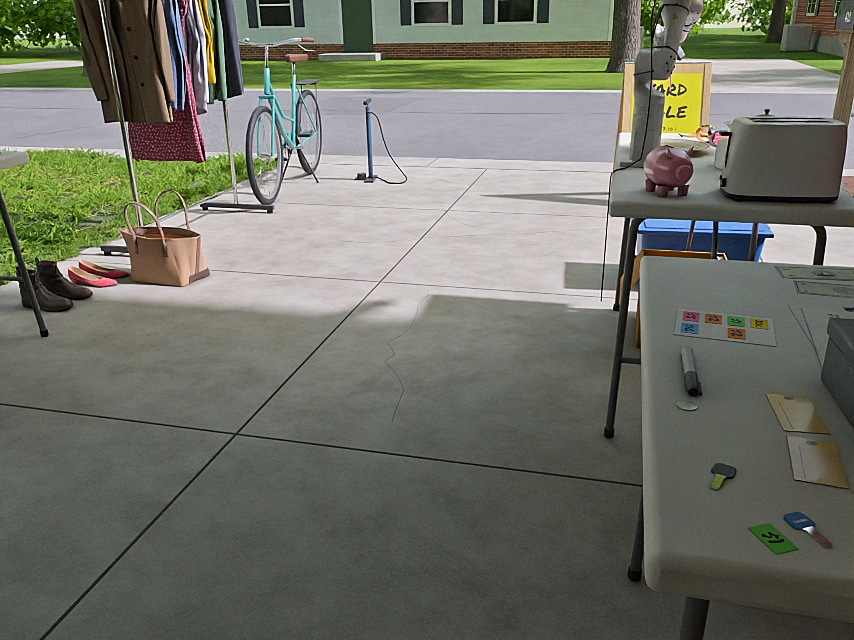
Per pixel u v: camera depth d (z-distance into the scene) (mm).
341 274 3698
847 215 1768
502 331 2994
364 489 2009
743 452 806
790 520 694
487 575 1692
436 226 4509
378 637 1529
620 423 2307
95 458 2177
